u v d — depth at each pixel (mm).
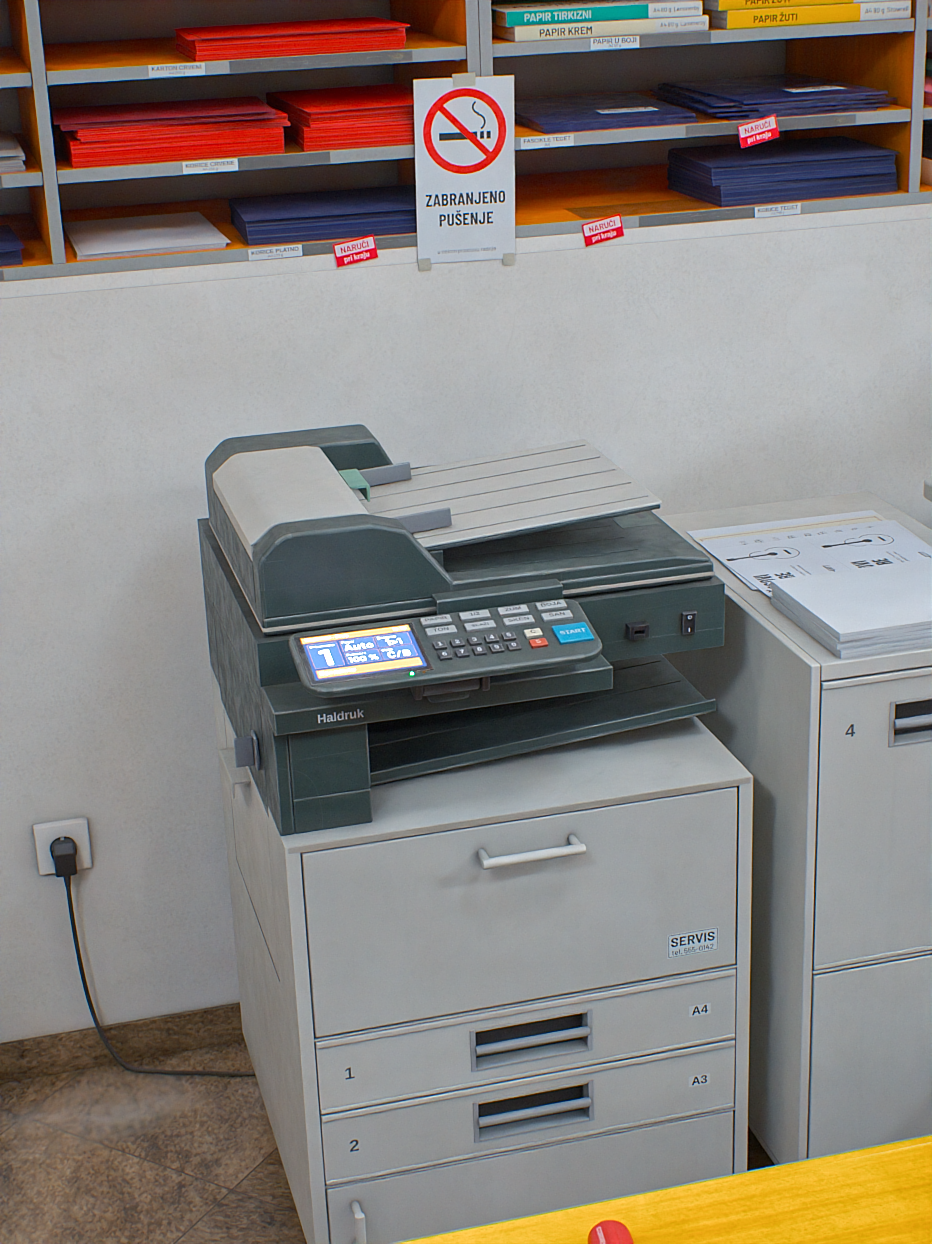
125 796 3107
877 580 2649
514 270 2987
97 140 2779
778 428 3188
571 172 3441
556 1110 2623
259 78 3271
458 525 2553
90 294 2836
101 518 2949
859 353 3180
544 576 2493
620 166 3479
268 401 2956
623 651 2545
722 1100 2699
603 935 2561
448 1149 2610
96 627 3003
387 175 3378
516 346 3027
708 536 2940
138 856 3147
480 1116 2642
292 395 2962
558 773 2567
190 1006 3260
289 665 2432
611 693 2719
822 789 2532
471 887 2487
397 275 2943
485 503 2623
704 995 2634
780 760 2604
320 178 3351
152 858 3154
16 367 2844
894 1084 2722
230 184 3315
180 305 2875
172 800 3130
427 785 2548
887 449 3251
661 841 2537
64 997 3196
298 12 3252
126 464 2932
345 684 2290
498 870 2489
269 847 2546
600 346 3063
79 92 3205
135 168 2798
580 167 3461
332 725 2377
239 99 2976
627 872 2539
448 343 2998
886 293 3158
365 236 2924
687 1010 2635
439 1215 2641
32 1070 3215
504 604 2462
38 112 2737
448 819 2456
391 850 2440
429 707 2402
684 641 2563
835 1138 2727
